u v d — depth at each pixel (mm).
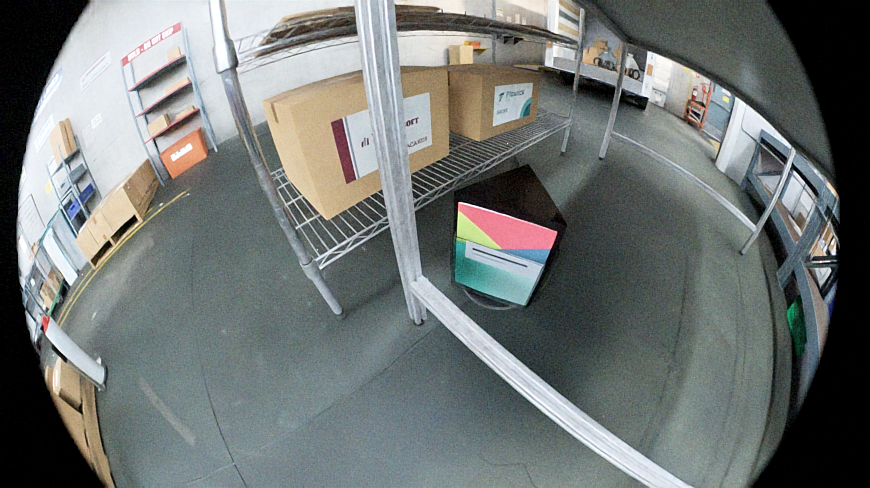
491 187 530
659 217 906
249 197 1205
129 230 1116
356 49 3020
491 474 346
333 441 409
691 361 400
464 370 545
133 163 1430
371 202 1065
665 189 1097
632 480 225
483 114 827
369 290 735
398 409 479
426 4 3182
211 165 1785
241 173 1483
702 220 867
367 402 490
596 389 451
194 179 1614
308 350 587
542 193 509
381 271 787
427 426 447
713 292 542
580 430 251
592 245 812
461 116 892
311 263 492
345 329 639
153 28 737
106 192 1150
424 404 487
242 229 991
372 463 376
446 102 683
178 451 240
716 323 447
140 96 1131
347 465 367
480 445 403
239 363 531
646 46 688
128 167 1379
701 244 740
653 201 1004
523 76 854
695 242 756
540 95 2695
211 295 707
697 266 656
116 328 470
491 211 500
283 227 413
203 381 458
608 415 390
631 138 1728
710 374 331
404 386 522
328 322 654
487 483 330
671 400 346
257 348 576
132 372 360
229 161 1744
